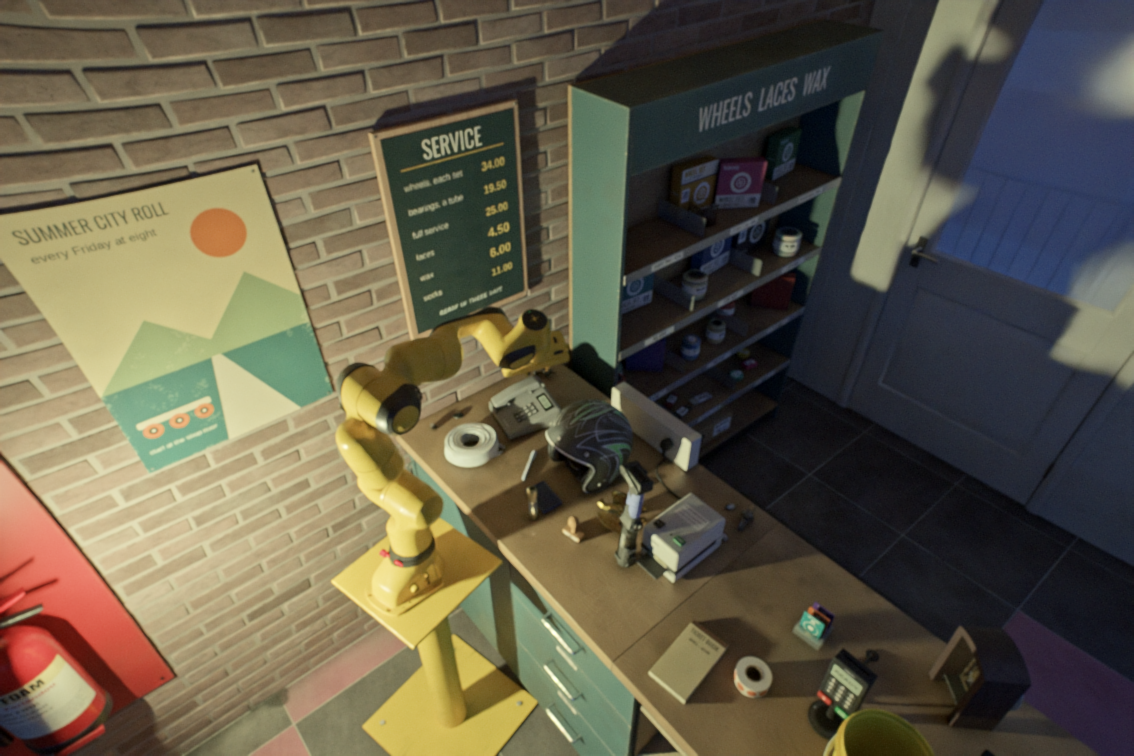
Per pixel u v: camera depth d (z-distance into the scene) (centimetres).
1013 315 301.8
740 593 185.0
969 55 273.4
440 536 206.7
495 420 236.9
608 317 242.0
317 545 236.4
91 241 148.7
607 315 241.9
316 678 265.7
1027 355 305.1
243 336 180.1
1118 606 296.6
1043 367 302.4
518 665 247.6
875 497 338.9
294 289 182.7
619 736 196.5
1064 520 324.7
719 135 224.9
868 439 370.5
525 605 212.9
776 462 356.1
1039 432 315.3
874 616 180.8
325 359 200.2
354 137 173.6
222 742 248.5
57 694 179.8
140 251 155.1
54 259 146.5
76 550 180.1
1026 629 286.4
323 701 259.0
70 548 178.8
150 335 165.3
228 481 200.1
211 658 230.9
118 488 180.4
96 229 148.2
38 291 147.7
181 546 201.0
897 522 327.2
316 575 243.2
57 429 164.0
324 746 247.0
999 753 156.3
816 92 248.9
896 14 287.7
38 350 153.5
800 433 373.4
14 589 176.1
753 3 244.2
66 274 149.0
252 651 241.9
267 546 221.9
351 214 183.4
